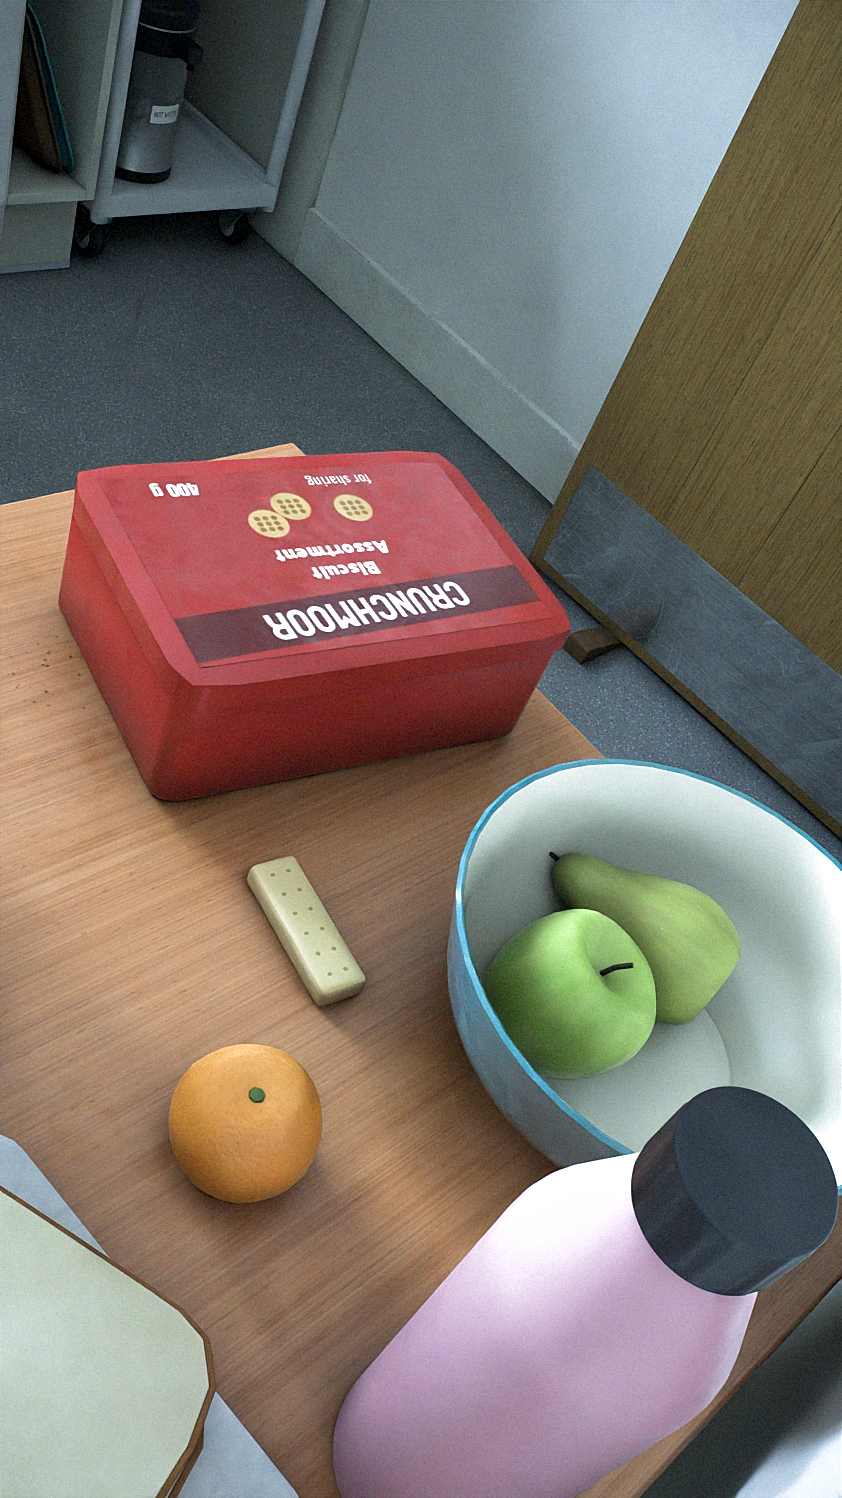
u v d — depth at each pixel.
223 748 0.612
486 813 0.567
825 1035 0.613
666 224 1.983
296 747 0.641
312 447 2.188
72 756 0.632
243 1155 0.482
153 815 0.623
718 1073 0.617
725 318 1.760
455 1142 0.558
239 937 0.593
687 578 1.950
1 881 0.573
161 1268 0.484
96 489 0.634
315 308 2.499
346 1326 0.492
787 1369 0.668
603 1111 0.582
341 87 2.344
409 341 2.423
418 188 2.312
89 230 2.308
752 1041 0.625
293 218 2.537
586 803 0.626
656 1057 0.612
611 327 2.115
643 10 1.898
